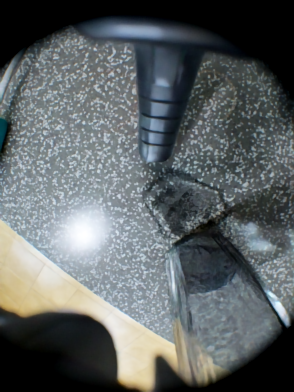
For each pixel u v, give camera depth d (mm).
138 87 92
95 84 162
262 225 170
